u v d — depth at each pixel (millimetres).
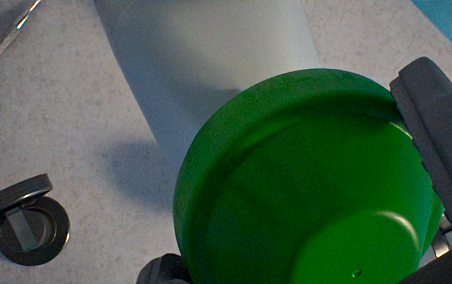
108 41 478
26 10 462
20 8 468
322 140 155
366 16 523
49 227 424
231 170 157
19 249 380
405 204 155
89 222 460
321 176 151
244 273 160
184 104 208
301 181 151
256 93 163
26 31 467
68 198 459
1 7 465
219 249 162
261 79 208
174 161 230
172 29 201
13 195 372
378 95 162
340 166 152
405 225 153
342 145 155
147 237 467
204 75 205
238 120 158
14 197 372
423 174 168
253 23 204
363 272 155
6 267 446
